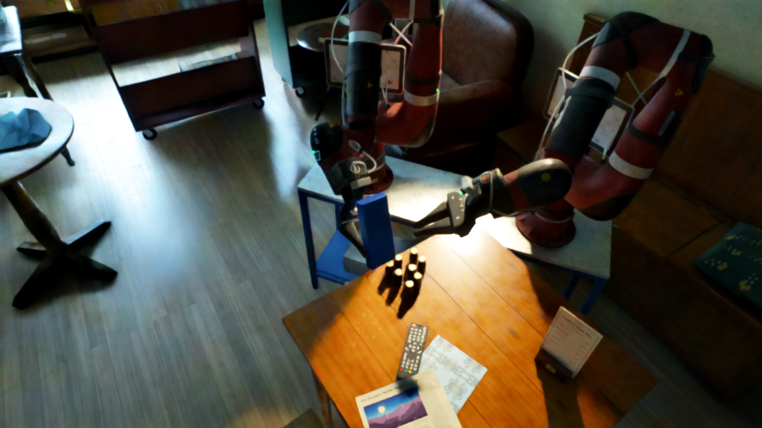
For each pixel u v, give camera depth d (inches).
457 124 94.48
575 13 90.70
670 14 75.98
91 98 132.34
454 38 107.65
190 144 118.00
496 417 42.06
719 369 71.30
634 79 83.45
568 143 41.14
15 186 75.13
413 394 43.15
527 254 60.66
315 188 68.50
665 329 77.23
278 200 103.97
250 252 92.86
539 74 103.93
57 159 112.28
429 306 50.45
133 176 108.53
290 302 84.60
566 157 41.42
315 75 135.06
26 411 69.46
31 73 110.74
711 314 69.05
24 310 81.91
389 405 42.51
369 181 41.17
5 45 90.20
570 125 41.12
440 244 56.99
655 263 74.39
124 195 103.80
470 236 58.09
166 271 88.91
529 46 94.08
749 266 64.95
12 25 96.77
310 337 47.37
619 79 41.13
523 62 95.51
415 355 45.30
